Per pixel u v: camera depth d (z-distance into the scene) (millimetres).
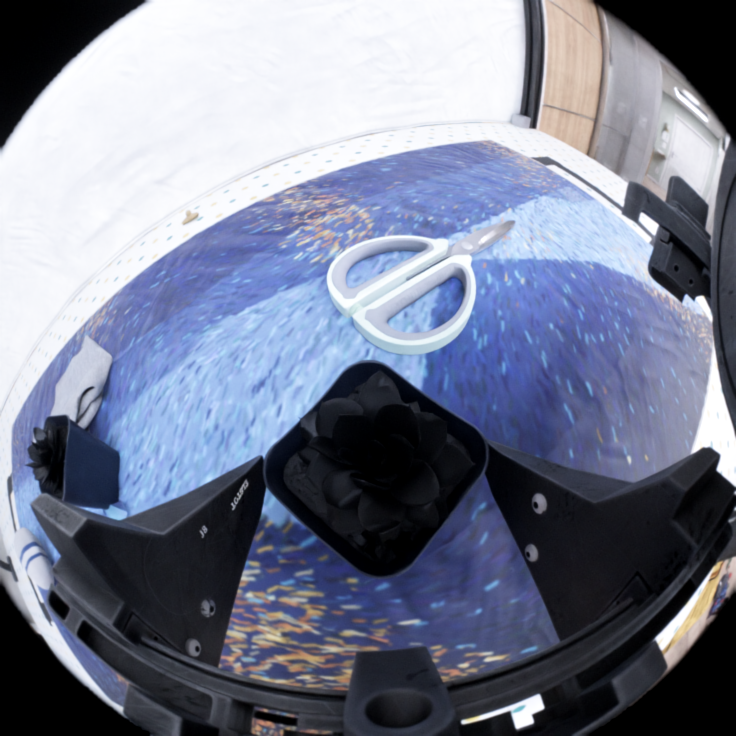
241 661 92
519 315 196
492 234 230
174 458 161
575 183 323
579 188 313
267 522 142
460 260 207
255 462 92
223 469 157
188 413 176
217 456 161
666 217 53
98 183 201
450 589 118
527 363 177
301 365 188
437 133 408
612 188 338
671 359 166
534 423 158
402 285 197
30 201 104
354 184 301
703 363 157
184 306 226
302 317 207
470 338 189
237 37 146
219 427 170
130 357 205
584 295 204
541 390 168
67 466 96
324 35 201
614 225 265
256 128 308
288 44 197
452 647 98
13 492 116
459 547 129
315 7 139
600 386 164
